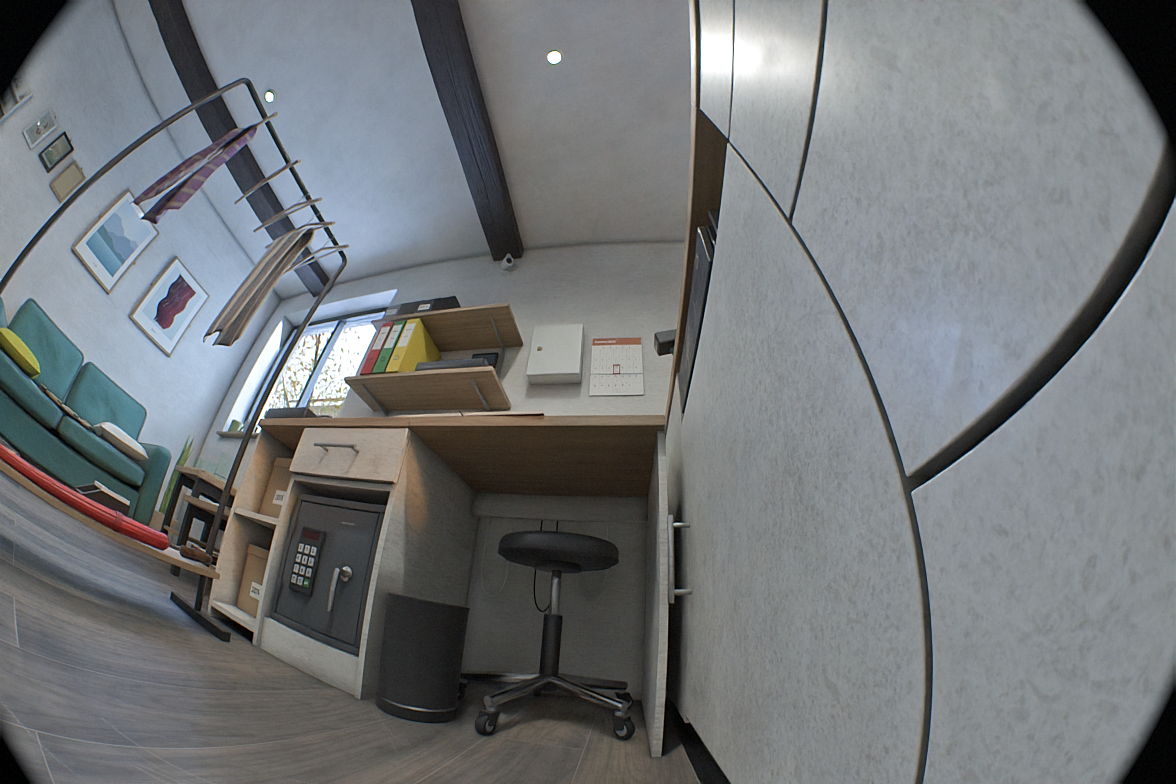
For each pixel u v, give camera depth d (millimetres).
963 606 66
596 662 1077
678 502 862
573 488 1239
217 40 646
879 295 124
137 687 161
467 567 1254
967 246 66
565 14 1032
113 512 361
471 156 1643
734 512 376
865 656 115
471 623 1190
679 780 387
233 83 516
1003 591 51
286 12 716
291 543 841
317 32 899
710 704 369
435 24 980
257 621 693
